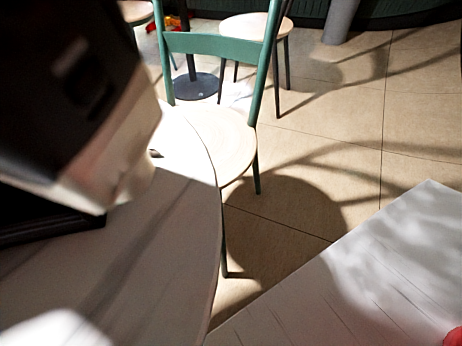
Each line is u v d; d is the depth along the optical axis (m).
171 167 0.274
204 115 0.774
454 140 1.270
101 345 0.168
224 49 0.661
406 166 1.175
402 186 1.099
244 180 1.172
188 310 0.178
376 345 0.292
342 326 0.301
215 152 0.659
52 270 0.204
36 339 0.176
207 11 2.710
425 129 1.338
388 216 0.395
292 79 1.777
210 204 0.238
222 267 0.827
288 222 1.010
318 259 0.355
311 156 1.253
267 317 0.310
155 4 0.650
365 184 1.117
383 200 1.056
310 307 0.315
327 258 0.355
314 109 1.520
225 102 1.630
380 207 1.033
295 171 1.192
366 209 1.031
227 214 1.050
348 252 0.359
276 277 0.869
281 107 1.554
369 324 0.302
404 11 2.094
